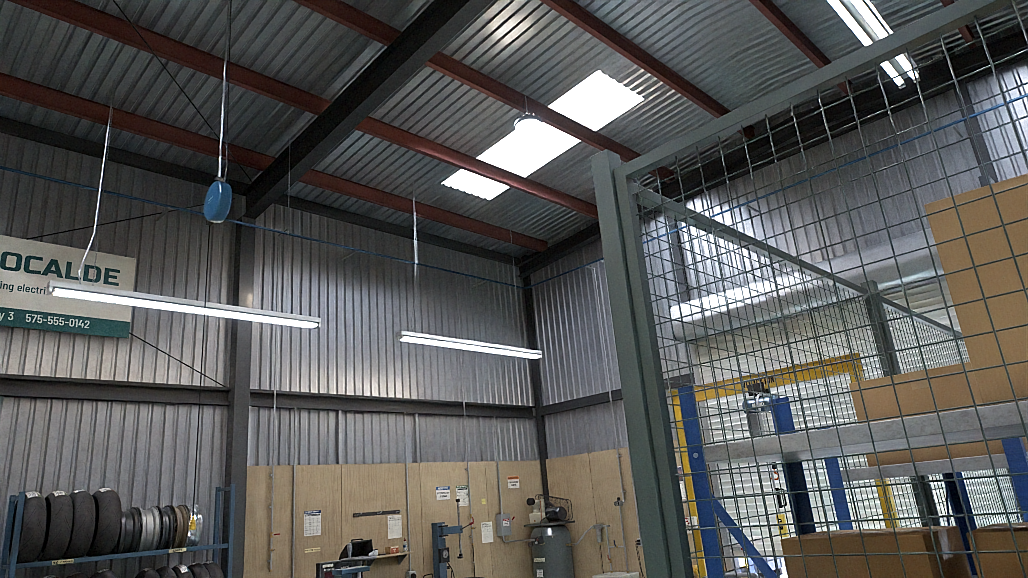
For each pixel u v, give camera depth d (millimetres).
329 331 9038
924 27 1115
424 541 9097
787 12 7085
